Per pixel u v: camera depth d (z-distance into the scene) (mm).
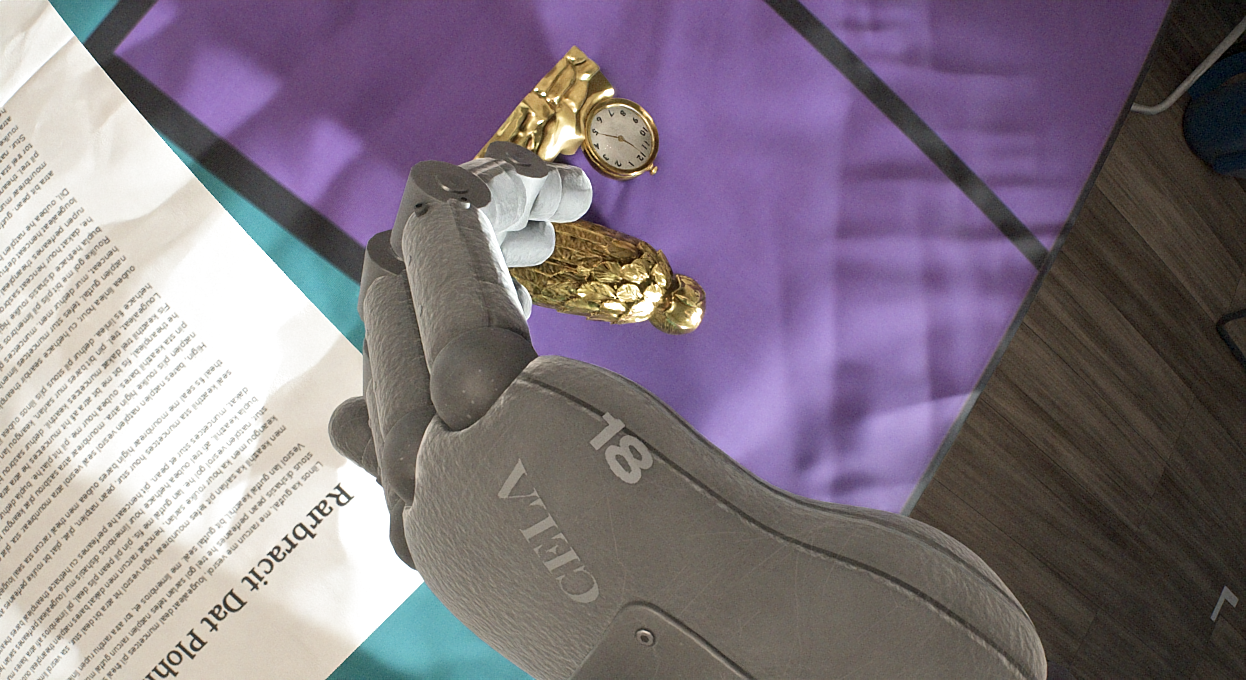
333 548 208
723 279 243
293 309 205
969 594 87
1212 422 1401
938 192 267
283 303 205
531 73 225
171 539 195
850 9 257
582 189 163
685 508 90
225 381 200
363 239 211
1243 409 1435
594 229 207
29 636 182
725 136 243
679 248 238
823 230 253
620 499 90
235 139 201
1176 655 1382
